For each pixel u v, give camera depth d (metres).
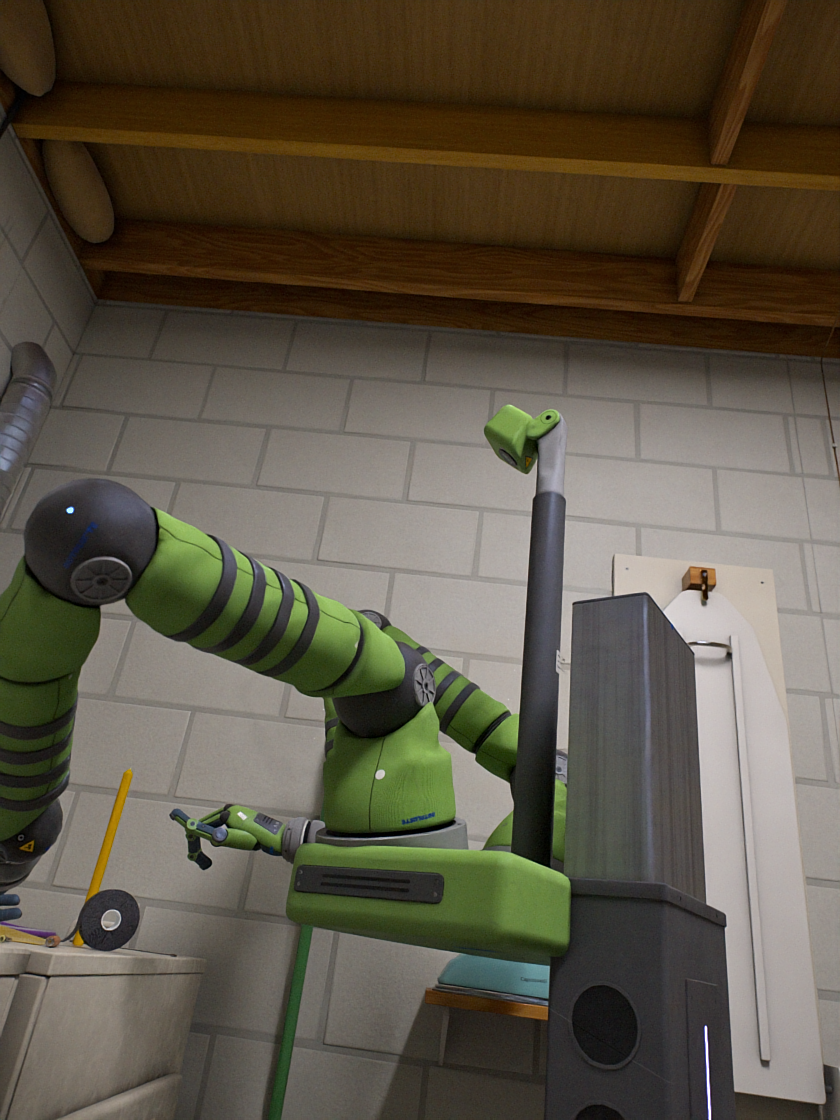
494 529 1.958
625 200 2.058
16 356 1.963
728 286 2.140
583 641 0.950
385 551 1.932
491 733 1.247
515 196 2.088
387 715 0.859
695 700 1.041
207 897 1.563
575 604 0.980
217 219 2.277
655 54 1.732
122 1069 1.116
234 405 2.160
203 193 2.203
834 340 2.244
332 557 1.926
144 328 2.304
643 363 2.209
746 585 1.850
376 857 0.781
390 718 0.860
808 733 1.700
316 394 2.175
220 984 1.490
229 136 1.838
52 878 1.585
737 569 1.871
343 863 0.798
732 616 1.750
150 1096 1.157
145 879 1.580
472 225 2.186
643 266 2.182
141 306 2.349
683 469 2.036
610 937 0.765
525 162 1.801
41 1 1.757
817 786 1.648
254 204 2.215
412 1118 1.385
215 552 0.677
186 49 1.851
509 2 1.676
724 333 2.263
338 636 0.778
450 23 1.728
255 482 2.039
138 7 1.780
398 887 0.750
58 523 0.582
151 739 1.716
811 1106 1.367
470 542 1.940
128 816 1.639
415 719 0.866
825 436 2.080
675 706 0.955
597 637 0.942
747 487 2.005
